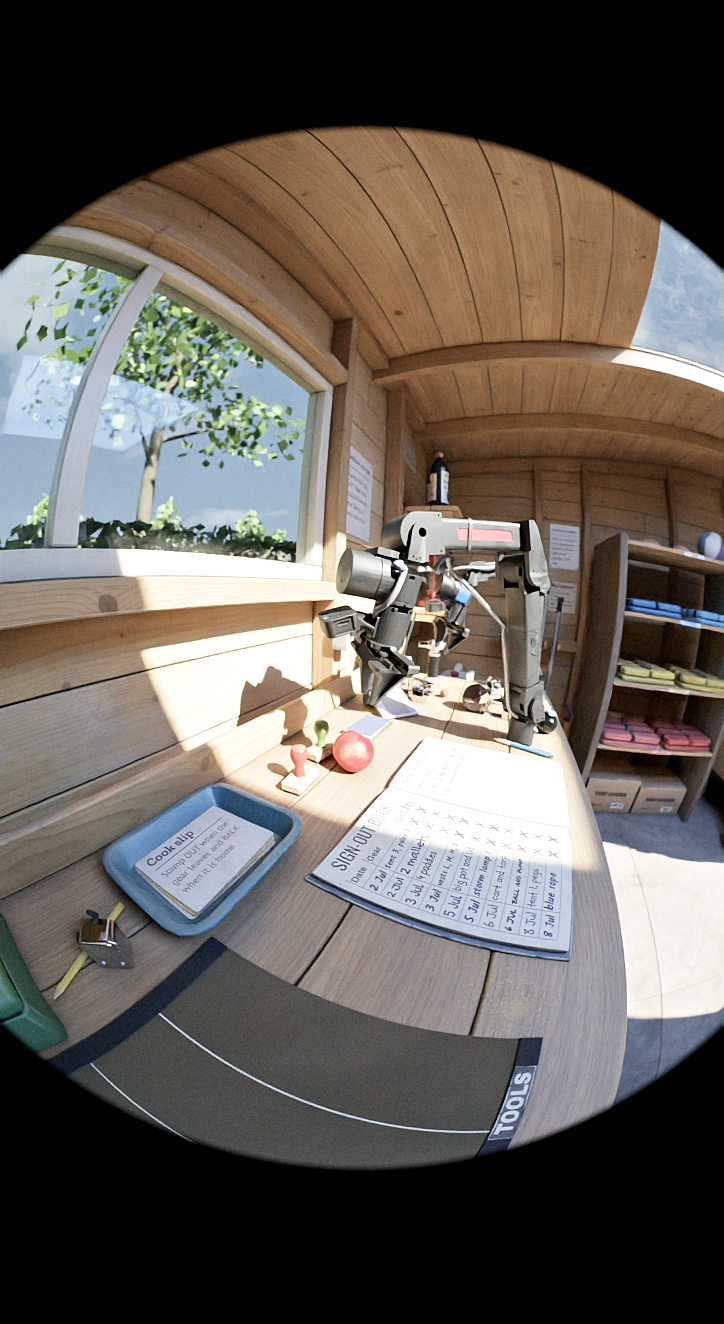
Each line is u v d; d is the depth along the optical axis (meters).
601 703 1.321
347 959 0.188
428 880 0.277
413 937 0.213
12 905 0.100
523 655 0.547
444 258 0.375
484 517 1.945
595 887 0.230
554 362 0.680
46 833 0.183
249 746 0.511
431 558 1.296
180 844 0.291
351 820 0.391
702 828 0.958
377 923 0.231
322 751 0.542
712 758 0.999
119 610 0.304
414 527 0.390
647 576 1.522
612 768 1.505
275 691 0.721
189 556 0.429
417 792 0.443
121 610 0.306
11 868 0.125
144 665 0.407
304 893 0.264
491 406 1.185
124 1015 0.069
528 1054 0.066
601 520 1.607
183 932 0.166
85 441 0.229
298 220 0.233
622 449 1.275
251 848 0.310
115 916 0.167
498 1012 0.119
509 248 0.279
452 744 0.598
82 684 0.313
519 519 1.849
